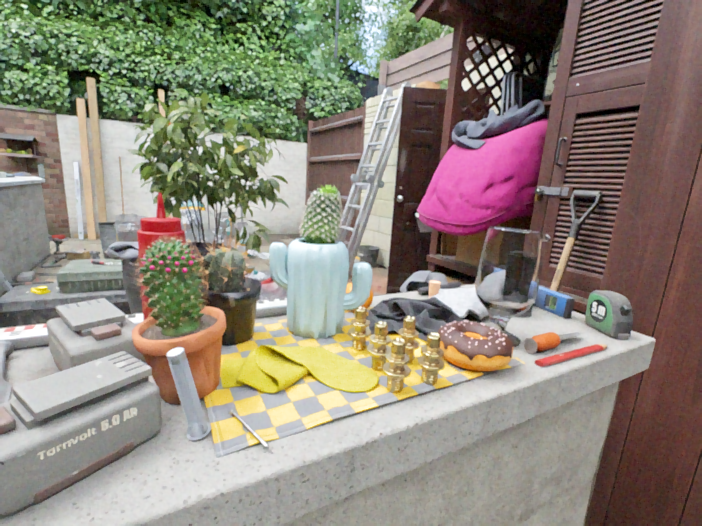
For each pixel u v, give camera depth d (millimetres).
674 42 723
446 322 621
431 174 3426
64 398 270
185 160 2996
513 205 1925
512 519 588
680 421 750
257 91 6444
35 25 4895
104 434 283
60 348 397
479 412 416
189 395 312
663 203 754
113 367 316
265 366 430
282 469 298
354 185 4425
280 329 568
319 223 517
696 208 709
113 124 5585
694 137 705
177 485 275
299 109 6947
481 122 2268
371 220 5155
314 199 522
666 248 754
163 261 340
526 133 1934
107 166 5666
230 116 6204
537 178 1949
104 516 247
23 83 4913
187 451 309
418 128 3343
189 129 2843
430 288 767
